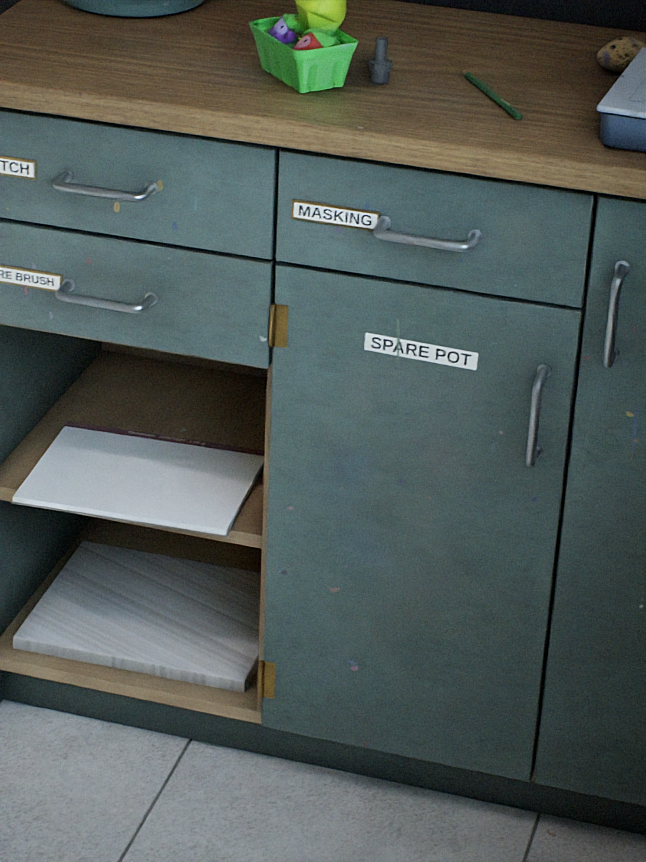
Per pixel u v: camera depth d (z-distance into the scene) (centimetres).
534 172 207.0
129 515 243.0
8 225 229.0
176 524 242.1
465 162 208.5
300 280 222.1
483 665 237.7
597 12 244.4
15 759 257.9
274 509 236.1
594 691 235.1
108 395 270.7
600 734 237.5
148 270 226.7
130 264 227.0
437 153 208.9
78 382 273.5
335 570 237.5
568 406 219.9
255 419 266.6
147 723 263.7
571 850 247.1
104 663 258.9
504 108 216.7
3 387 250.9
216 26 237.8
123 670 258.4
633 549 225.5
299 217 218.6
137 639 261.2
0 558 259.3
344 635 241.2
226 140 217.8
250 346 227.4
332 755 257.7
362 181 214.9
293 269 221.7
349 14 243.7
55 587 270.8
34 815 248.7
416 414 225.4
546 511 226.4
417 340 221.4
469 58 231.5
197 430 263.4
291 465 232.8
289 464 232.8
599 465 222.0
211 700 253.7
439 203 213.6
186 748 261.5
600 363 216.7
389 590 236.7
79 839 245.2
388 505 231.6
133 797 252.4
